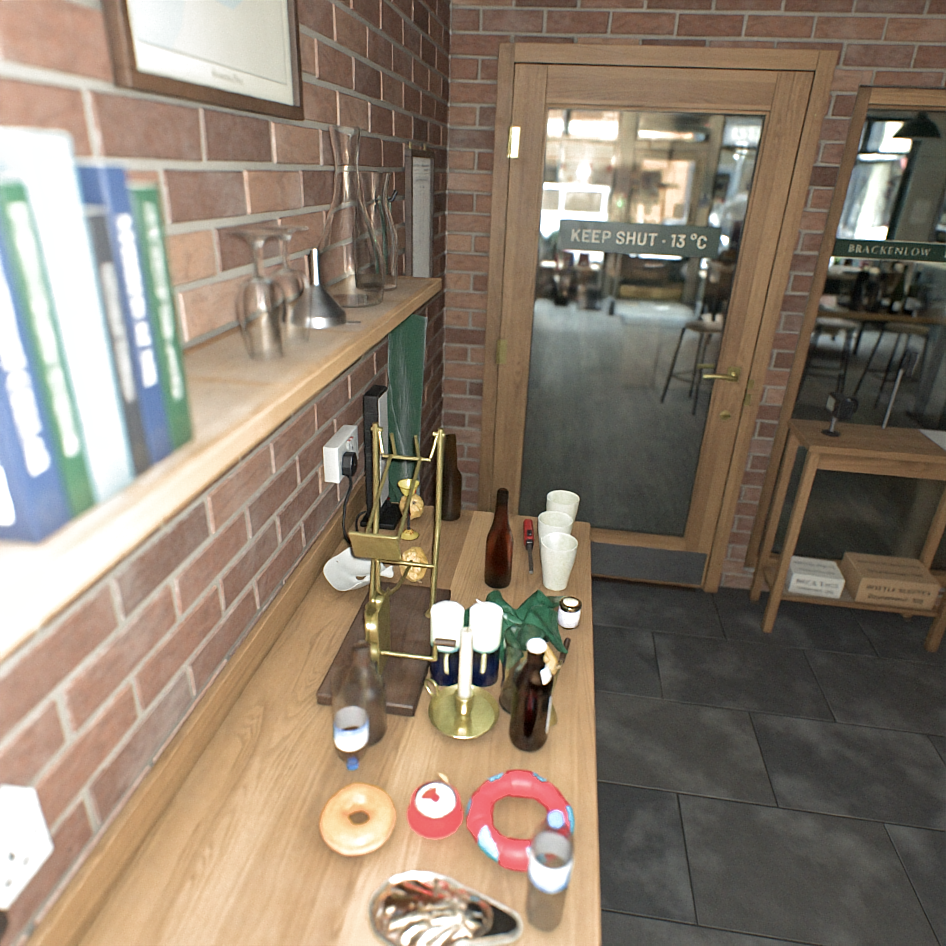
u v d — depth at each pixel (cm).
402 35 179.2
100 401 48.1
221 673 109.1
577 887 86.1
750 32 226.2
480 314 277.5
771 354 267.8
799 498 257.1
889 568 277.5
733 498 288.7
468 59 240.8
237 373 80.6
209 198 93.3
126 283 49.6
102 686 80.1
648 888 179.3
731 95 229.7
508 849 86.7
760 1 222.5
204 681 104.9
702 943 167.0
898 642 280.8
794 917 173.8
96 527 46.3
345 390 160.1
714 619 290.2
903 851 192.5
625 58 229.2
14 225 39.3
